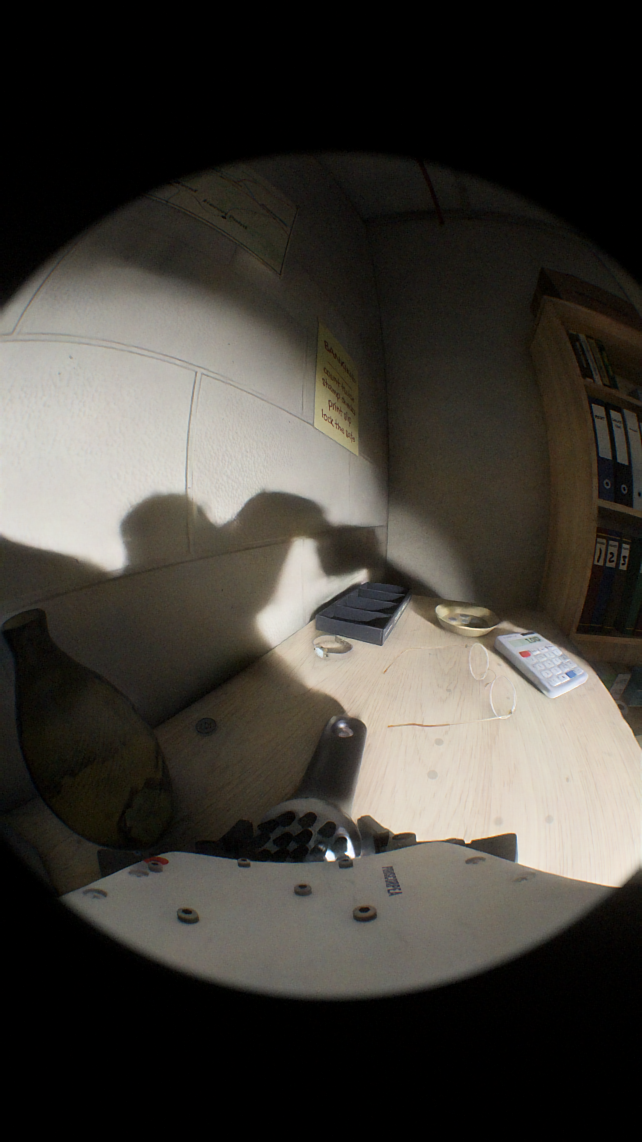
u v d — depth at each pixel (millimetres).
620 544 315
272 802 119
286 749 172
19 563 64
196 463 198
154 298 77
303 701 236
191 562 213
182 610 207
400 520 880
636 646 425
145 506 159
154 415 143
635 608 301
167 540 185
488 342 510
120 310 59
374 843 60
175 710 195
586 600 396
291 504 351
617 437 242
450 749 160
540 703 183
